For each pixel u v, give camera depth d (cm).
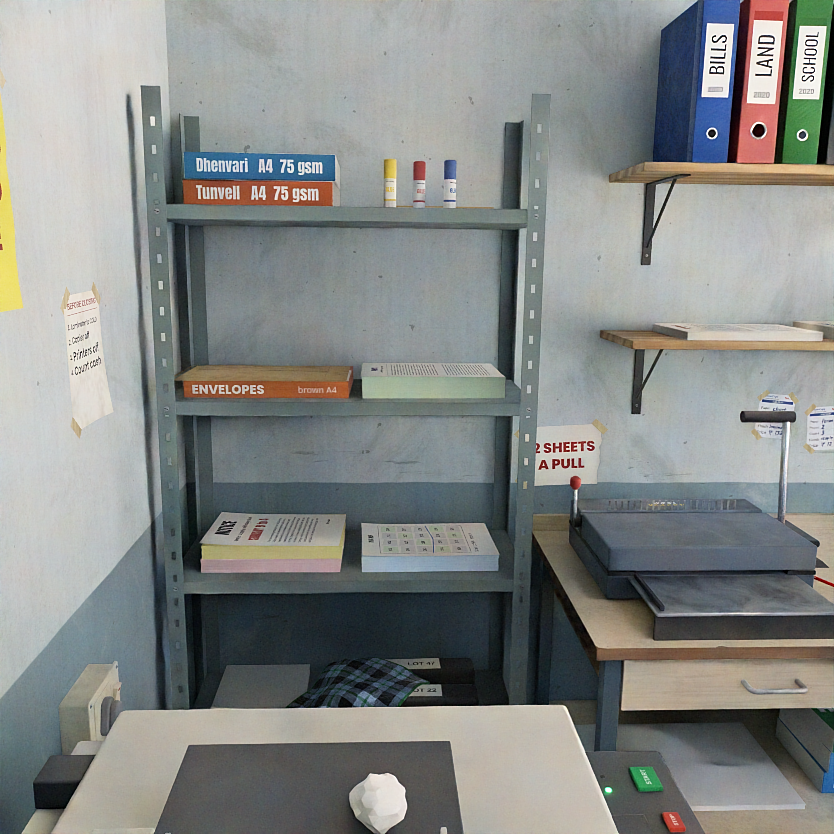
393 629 202.2
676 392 193.4
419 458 193.9
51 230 113.0
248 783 75.0
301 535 174.2
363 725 95.2
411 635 202.8
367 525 187.8
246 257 183.0
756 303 190.1
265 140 178.2
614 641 140.1
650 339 168.3
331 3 173.4
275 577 166.4
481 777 85.9
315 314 186.1
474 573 169.8
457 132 179.6
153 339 153.7
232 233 181.8
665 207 184.8
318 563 169.0
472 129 179.7
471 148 180.4
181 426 187.7
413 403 158.5
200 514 193.6
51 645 113.5
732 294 189.4
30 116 106.1
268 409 157.5
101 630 133.9
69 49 119.3
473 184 182.0
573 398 192.6
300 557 168.8
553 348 190.1
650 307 189.2
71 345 120.3
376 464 193.7
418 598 200.9
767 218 186.3
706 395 193.9
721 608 141.5
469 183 181.9
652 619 148.9
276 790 74.1
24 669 104.8
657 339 168.5
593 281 187.4
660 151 175.7
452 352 189.2
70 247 120.0
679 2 176.4
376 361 188.9
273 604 199.5
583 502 182.6
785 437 171.9
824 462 198.5
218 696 186.2
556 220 184.3
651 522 169.2
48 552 112.3
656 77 179.2
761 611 140.4
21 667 103.9
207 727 94.4
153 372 164.3
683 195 184.5
